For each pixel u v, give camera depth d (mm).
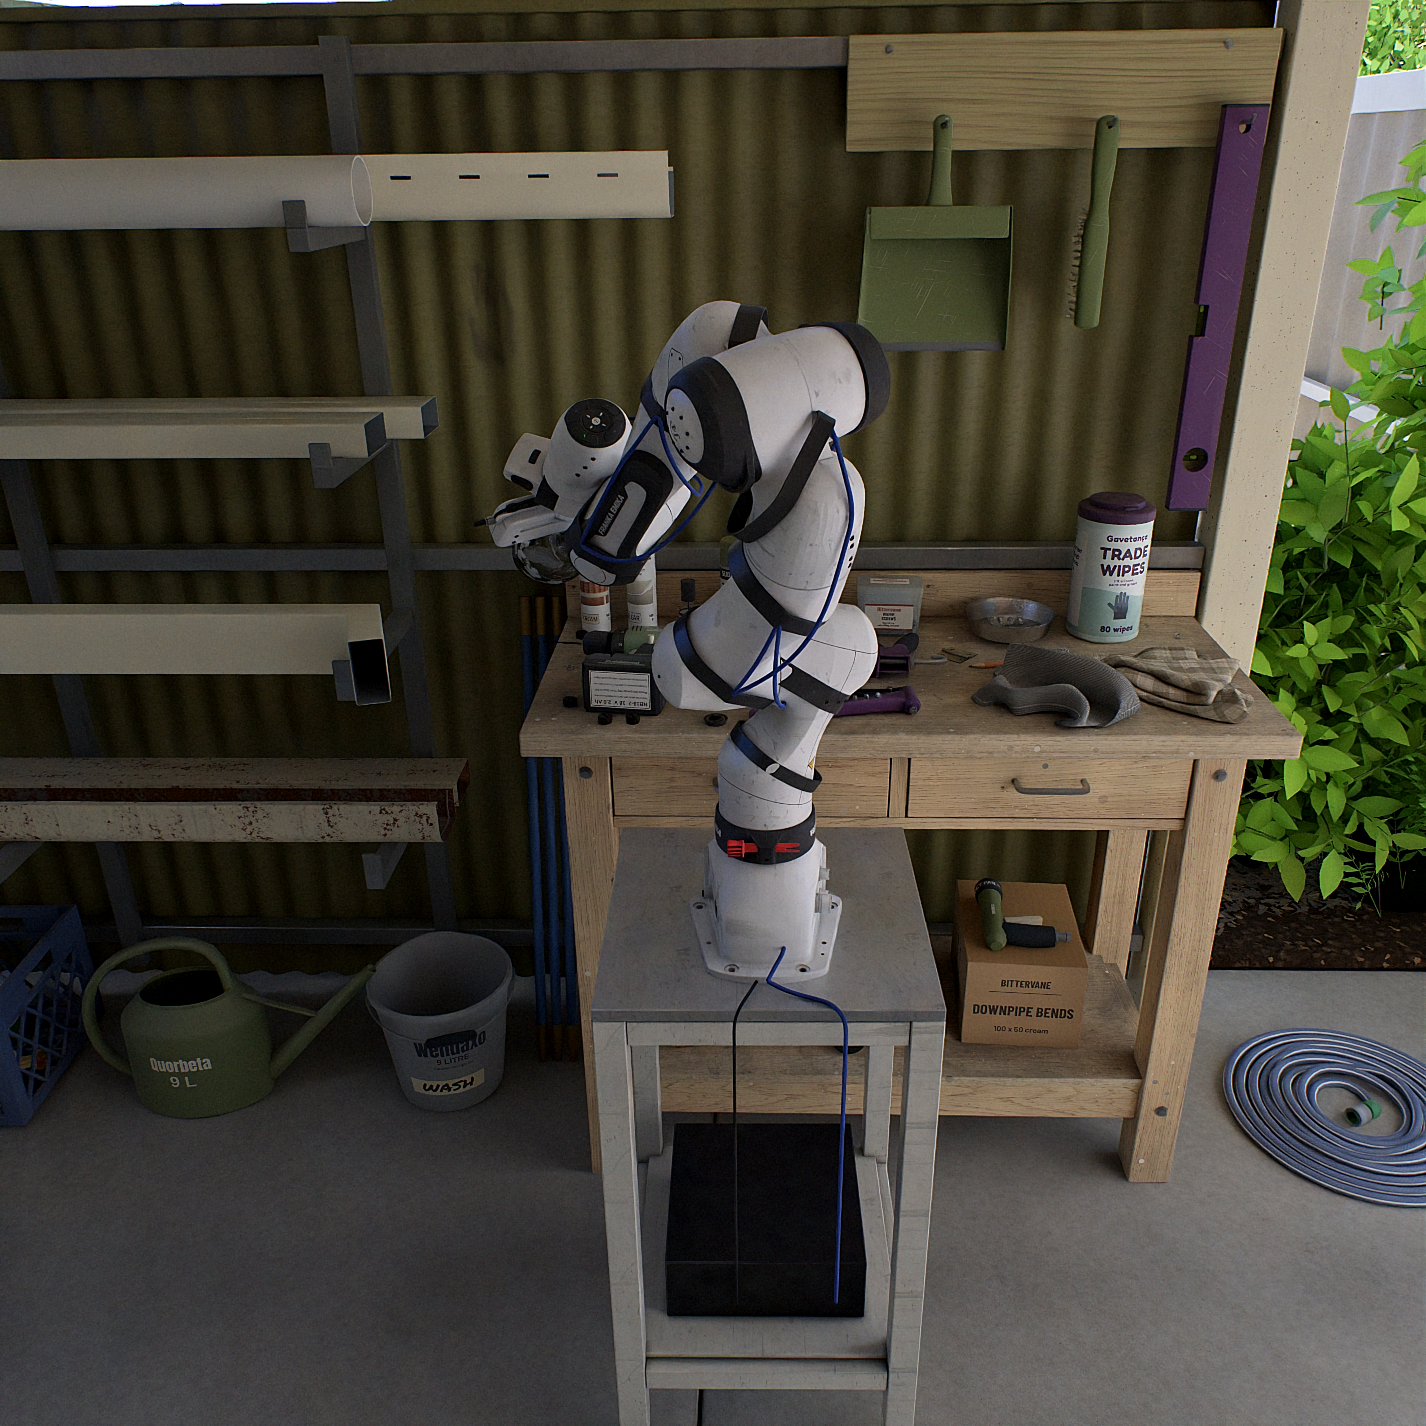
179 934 2525
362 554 2170
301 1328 1883
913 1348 1551
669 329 2049
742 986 1371
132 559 2188
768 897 1389
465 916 2554
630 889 1555
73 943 2441
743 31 1855
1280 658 2549
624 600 2168
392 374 2090
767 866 1406
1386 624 2398
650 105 1905
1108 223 1851
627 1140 1414
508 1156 2200
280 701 2360
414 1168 2177
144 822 2071
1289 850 2685
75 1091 2368
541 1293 1935
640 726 1764
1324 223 1867
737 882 1404
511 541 1635
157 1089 2275
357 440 1820
